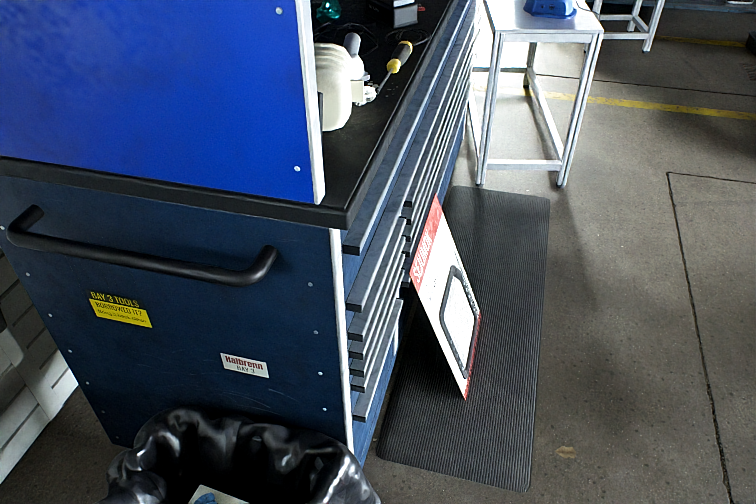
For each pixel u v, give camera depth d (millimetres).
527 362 2059
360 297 1084
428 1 1547
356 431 1389
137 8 737
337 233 917
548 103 3543
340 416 1229
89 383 1431
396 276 1409
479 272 2410
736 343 2125
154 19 741
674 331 2171
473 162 3055
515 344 2121
